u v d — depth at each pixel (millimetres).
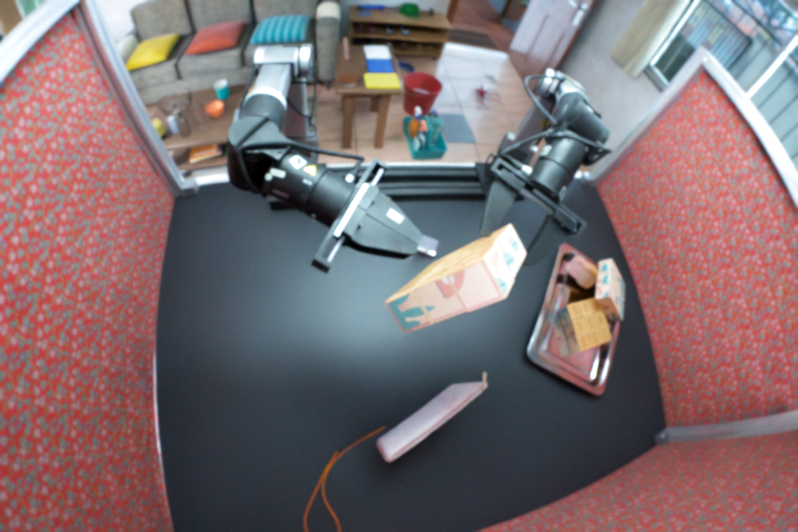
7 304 207
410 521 584
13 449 151
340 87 1548
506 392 742
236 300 729
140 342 578
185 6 1567
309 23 1997
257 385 661
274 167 314
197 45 1616
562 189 375
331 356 717
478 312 816
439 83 2114
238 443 598
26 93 200
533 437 702
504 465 665
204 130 1428
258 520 530
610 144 2081
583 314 805
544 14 2159
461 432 688
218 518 510
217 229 793
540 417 725
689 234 705
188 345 663
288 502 563
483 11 3514
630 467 657
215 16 1736
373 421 672
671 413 740
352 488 601
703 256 658
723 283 590
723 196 567
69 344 339
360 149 2050
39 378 249
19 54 142
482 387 570
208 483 542
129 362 519
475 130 2309
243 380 659
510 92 2641
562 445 700
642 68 1521
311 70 482
